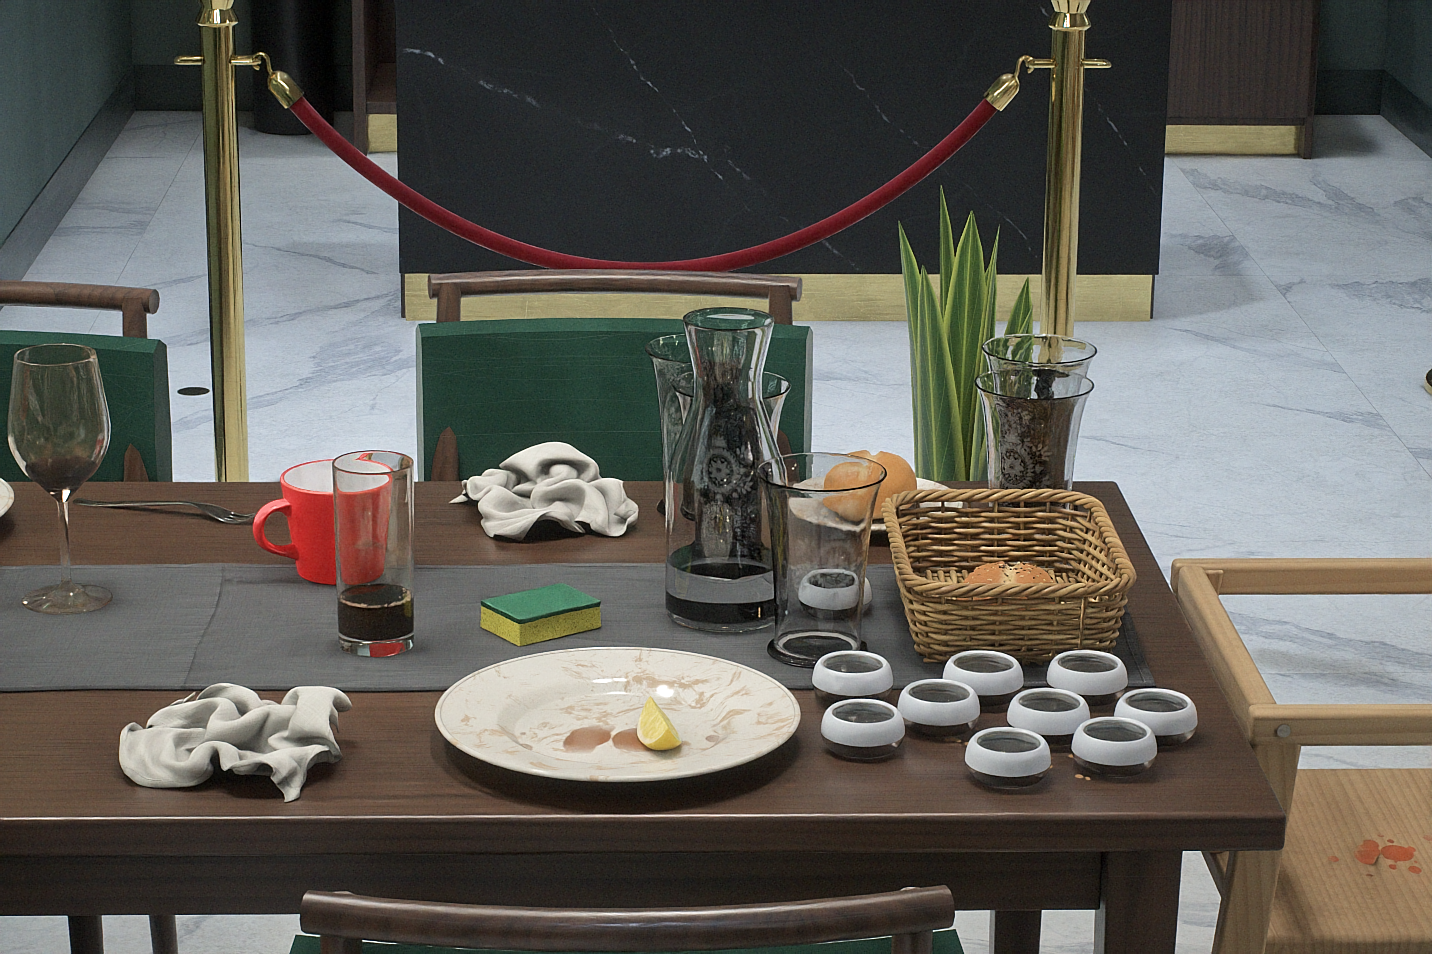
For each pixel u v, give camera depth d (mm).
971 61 6553
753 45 6528
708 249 6643
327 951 2005
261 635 2705
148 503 3014
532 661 2590
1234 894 2613
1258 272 7152
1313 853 2809
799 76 6549
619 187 6600
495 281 3477
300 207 7656
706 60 6533
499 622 2705
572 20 6501
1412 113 8509
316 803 2377
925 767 2453
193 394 6149
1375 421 6066
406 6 6481
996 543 2854
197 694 2580
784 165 6599
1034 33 6542
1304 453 5868
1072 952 3914
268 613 2756
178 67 8702
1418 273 7159
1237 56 8211
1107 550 2748
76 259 7150
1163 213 7692
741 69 6541
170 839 2352
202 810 2362
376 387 6211
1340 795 2931
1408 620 5037
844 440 5914
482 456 3488
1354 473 5756
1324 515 5528
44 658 2649
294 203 7695
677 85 6545
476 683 2545
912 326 4349
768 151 6590
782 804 2384
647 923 1967
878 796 2400
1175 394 6224
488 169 6580
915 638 2658
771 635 2719
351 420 6001
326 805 2373
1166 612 2785
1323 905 2709
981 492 2847
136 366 3374
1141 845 2381
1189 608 2867
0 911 2438
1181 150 8335
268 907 2445
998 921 3158
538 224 6615
